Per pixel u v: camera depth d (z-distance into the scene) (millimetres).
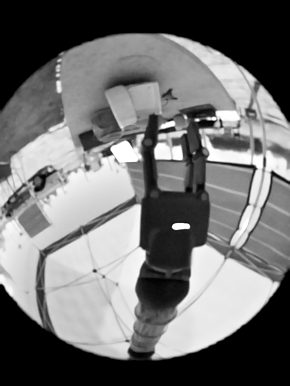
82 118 146
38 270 932
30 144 814
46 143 1280
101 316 724
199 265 1049
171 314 79
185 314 591
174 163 1015
